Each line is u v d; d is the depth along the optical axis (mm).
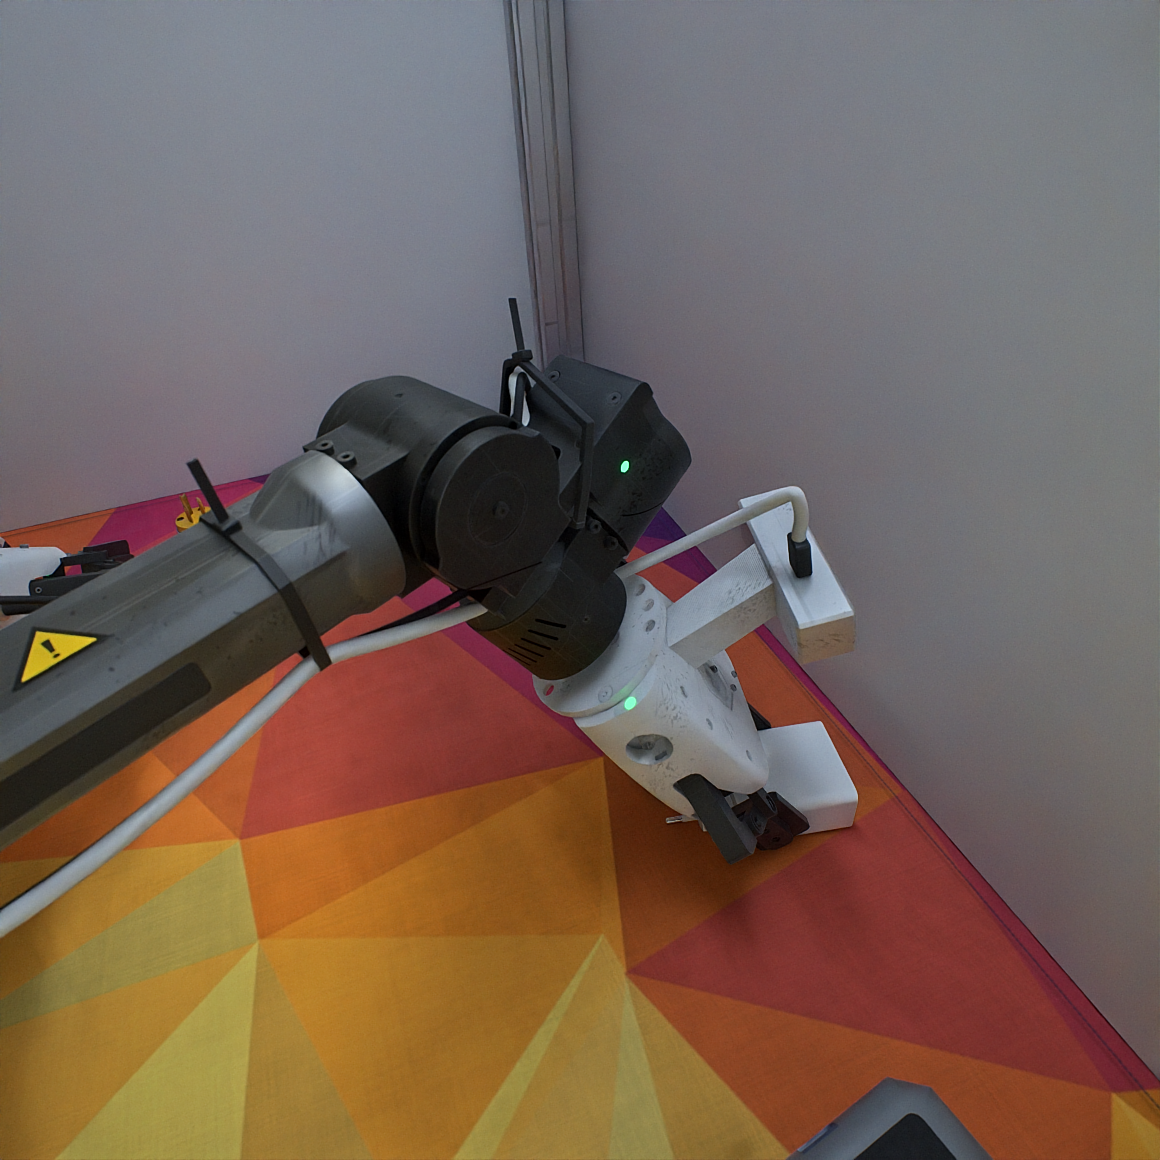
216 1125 369
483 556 276
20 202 639
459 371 846
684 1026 391
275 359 774
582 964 418
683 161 546
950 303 358
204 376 760
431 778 517
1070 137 286
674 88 532
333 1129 365
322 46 652
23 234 651
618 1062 380
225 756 241
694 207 548
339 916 446
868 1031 385
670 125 550
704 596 380
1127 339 286
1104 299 290
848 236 410
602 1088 372
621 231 672
